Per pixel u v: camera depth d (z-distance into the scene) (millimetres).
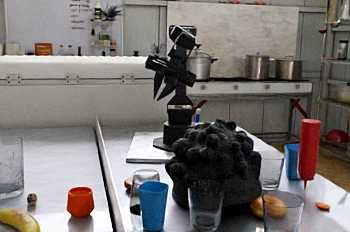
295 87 4400
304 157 1153
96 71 1899
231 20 4642
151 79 1974
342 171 4098
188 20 4519
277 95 4379
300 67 4451
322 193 1169
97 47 4331
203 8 4534
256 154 1069
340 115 4948
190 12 4507
